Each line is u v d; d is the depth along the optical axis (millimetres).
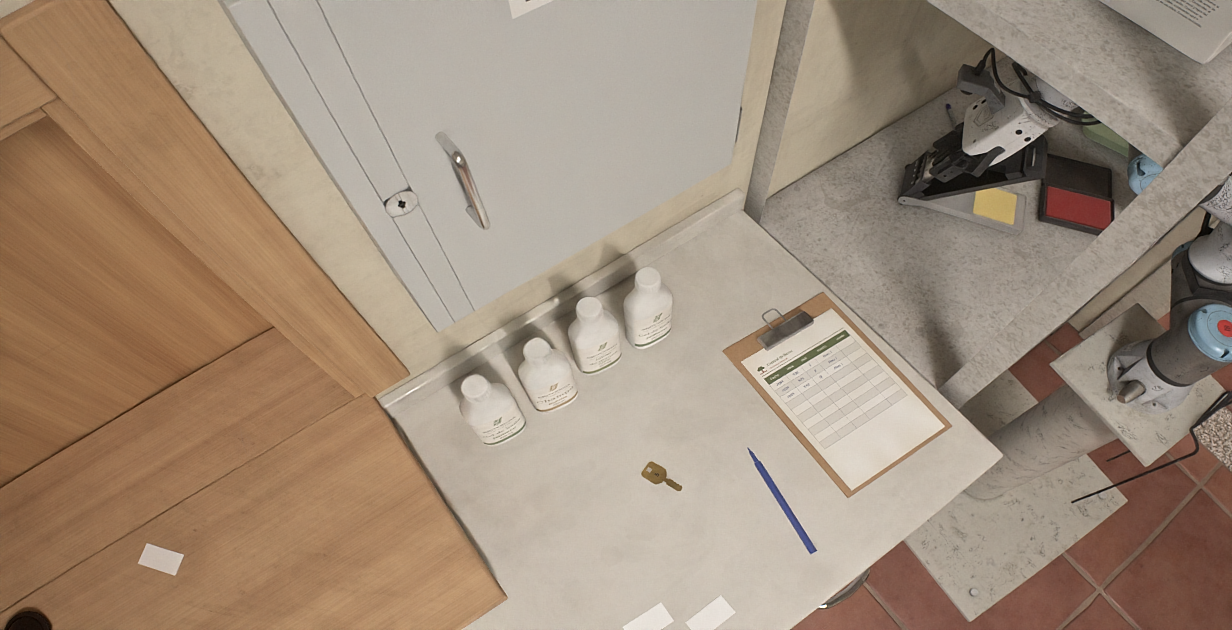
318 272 611
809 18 714
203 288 770
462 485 853
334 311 665
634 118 602
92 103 381
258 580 736
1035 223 1054
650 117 615
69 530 764
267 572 740
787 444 865
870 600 1592
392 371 813
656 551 810
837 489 837
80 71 362
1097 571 1594
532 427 885
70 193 585
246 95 455
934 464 847
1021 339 736
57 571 741
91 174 585
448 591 728
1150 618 1535
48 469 799
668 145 667
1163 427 1066
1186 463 1706
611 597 787
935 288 1006
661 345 933
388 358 786
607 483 849
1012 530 1640
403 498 776
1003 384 1817
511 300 876
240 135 476
